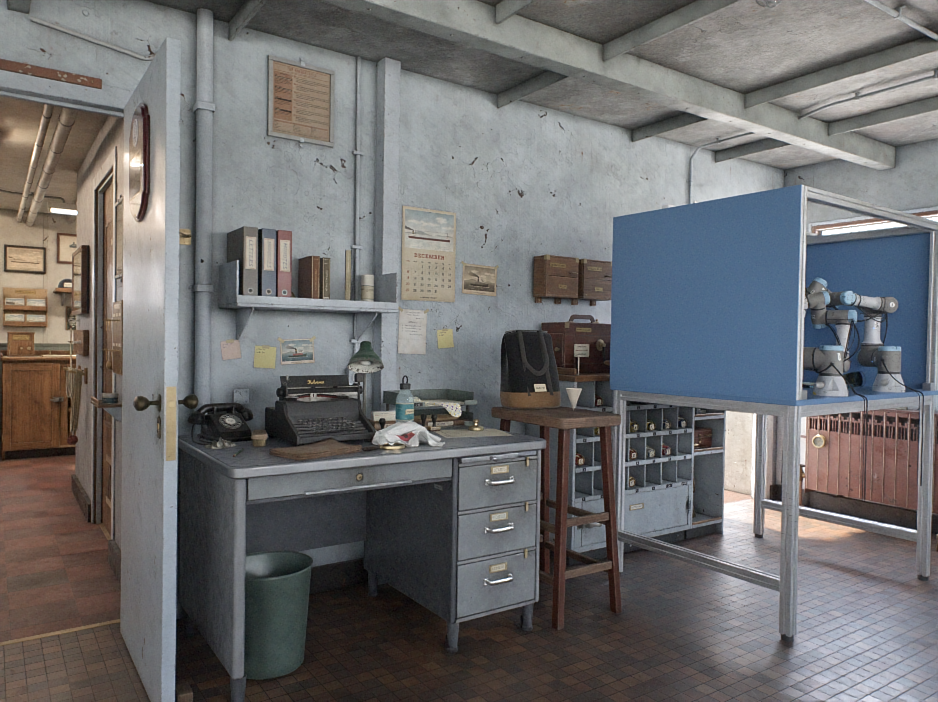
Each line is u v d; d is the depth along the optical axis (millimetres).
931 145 4241
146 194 2158
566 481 2740
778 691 2259
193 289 2729
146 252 2197
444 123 3396
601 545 3549
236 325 2850
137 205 2228
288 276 2730
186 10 2708
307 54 2998
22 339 6325
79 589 3061
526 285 3710
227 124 2816
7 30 2397
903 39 2867
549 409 3029
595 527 3521
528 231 3708
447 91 3401
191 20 2730
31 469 5727
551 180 3790
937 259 3321
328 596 3017
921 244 3412
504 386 3040
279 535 2811
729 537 4039
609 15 2689
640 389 3189
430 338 3381
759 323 2711
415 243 3316
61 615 2777
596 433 3548
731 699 2203
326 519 2923
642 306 3173
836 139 4010
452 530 2464
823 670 2411
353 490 2253
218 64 2791
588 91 3506
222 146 2807
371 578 3015
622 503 3326
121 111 2625
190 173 2741
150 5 2647
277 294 2710
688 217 2974
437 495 2544
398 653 2482
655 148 4252
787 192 2621
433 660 2433
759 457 4035
